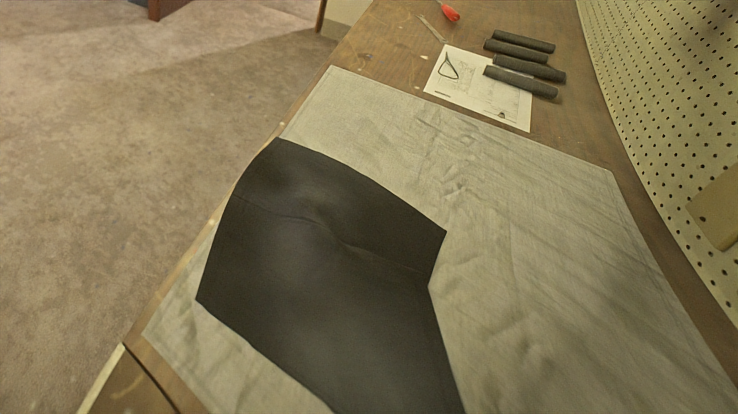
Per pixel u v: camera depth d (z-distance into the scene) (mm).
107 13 3220
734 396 668
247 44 2916
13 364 1336
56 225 1683
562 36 1397
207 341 588
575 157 936
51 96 2348
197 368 566
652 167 891
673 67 943
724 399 662
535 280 708
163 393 554
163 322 604
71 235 1649
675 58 950
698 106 852
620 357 660
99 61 2658
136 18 3171
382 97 1061
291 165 850
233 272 662
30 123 2161
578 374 632
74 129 2134
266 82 2545
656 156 891
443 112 1025
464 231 756
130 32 2986
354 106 1025
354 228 738
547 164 909
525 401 596
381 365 584
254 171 830
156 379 558
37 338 1378
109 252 1597
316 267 667
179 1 3273
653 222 838
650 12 1105
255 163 845
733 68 832
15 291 1482
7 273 1530
